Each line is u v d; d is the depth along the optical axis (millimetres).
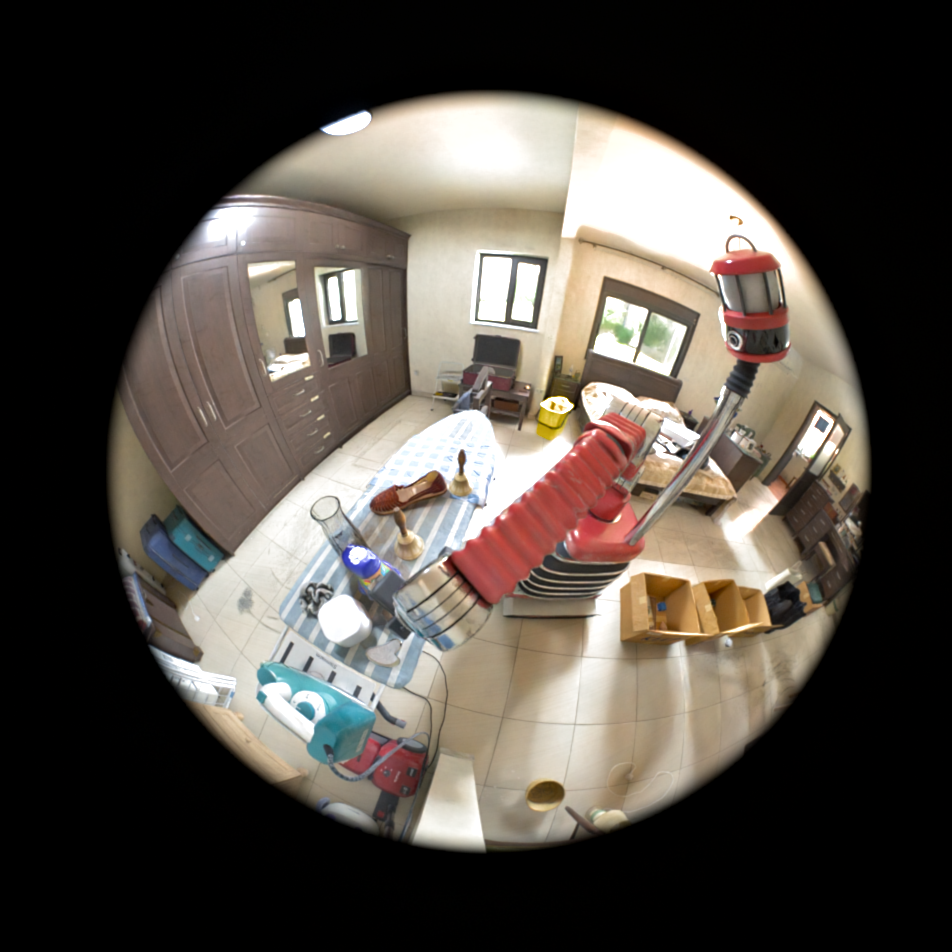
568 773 467
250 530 1261
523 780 457
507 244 1886
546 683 880
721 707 514
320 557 477
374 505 605
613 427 262
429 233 1896
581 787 385
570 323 2948
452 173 921
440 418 2955
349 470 2005
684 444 2088
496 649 1026
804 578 1049
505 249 1932
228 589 874
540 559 195
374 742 475
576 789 380
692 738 432
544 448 2622
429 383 3361
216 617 690
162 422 452
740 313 203
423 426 2756
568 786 403
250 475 1199
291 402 1464
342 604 353
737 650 795
